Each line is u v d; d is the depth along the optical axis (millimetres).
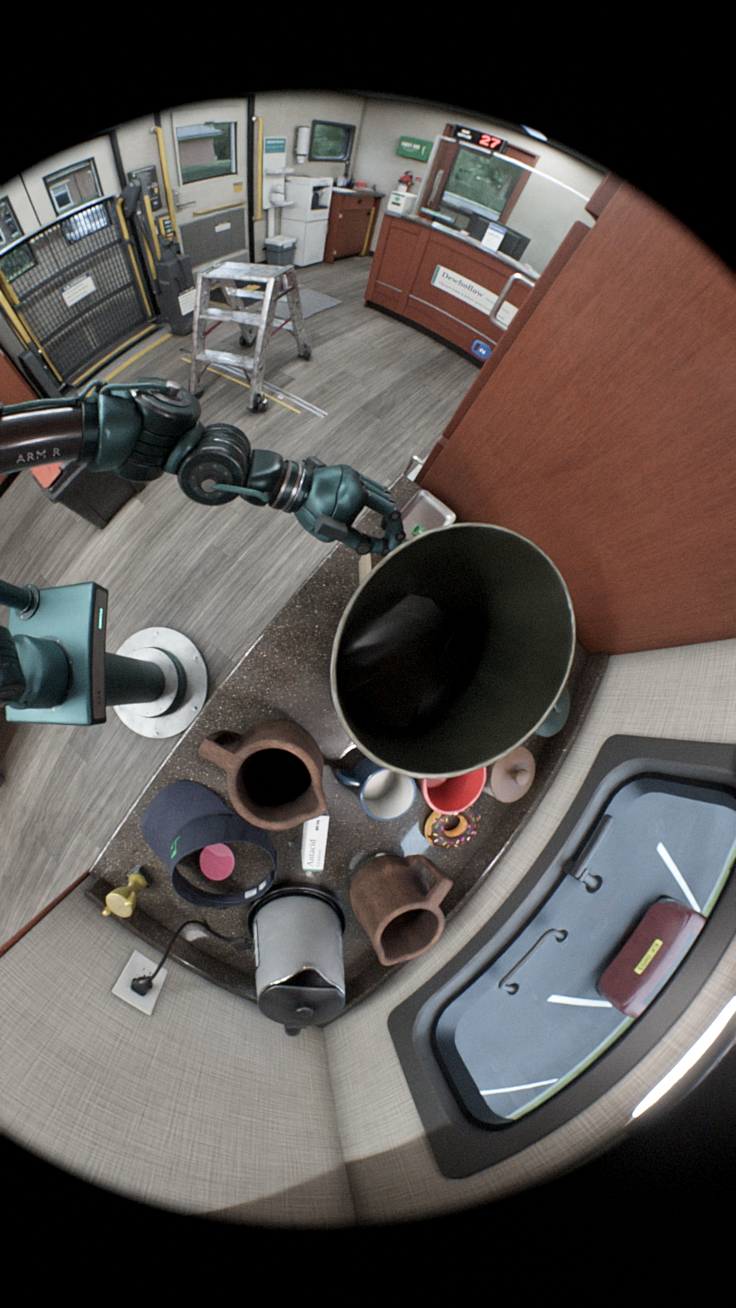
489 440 399
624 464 260
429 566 364
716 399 93
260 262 1663
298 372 1607
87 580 1399
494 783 465
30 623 603
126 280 1036
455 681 445
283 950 354
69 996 217
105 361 1435
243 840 442
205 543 1466
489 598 384
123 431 213
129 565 1425
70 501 1087
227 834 440
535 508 444
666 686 368
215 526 1477
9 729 1288
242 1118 153
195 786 506
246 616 1456
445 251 959
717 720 239
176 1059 220
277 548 1493
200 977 424
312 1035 398
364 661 464
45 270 584
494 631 400
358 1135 144
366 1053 314
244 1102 186
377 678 469
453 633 478
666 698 358
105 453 217
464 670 450
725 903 98
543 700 280
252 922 484
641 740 365
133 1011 266
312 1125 169
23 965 205
